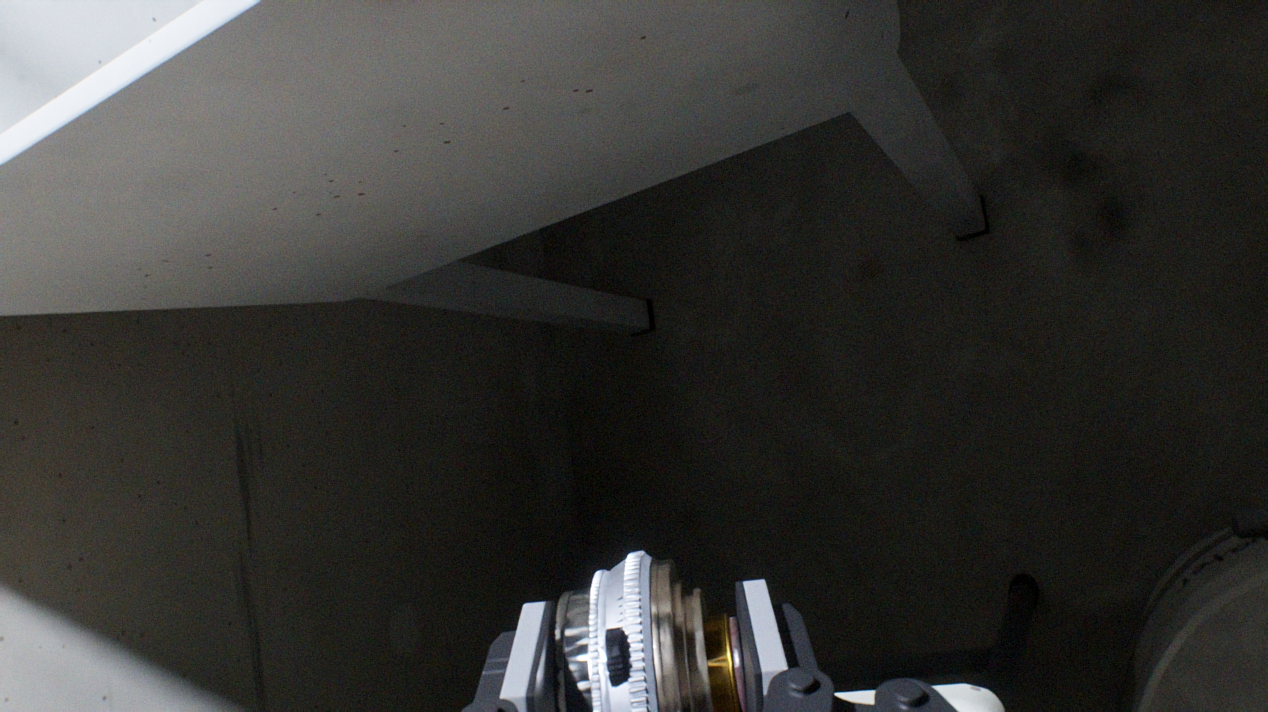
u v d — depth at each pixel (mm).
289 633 769
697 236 1133
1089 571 924
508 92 338
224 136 311
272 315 809
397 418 931
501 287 868
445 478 983
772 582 1084
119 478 660
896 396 1016
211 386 741
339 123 326
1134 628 904
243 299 575
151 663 658
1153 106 899
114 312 677
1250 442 860
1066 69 936
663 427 1154
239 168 345
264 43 254
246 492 754
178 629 681
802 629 187
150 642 660
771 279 1087
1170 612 755
